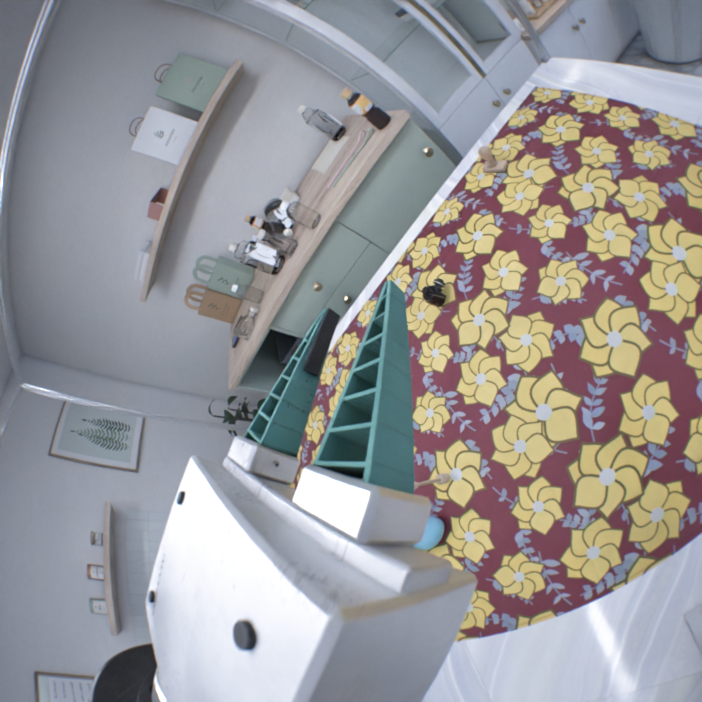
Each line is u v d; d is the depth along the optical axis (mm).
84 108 509
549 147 380
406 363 78
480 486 402
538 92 384
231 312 1430
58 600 487
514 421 388
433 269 604
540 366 372
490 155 451
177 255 1234
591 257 319
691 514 116
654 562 133
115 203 910
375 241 910
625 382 256
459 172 587
